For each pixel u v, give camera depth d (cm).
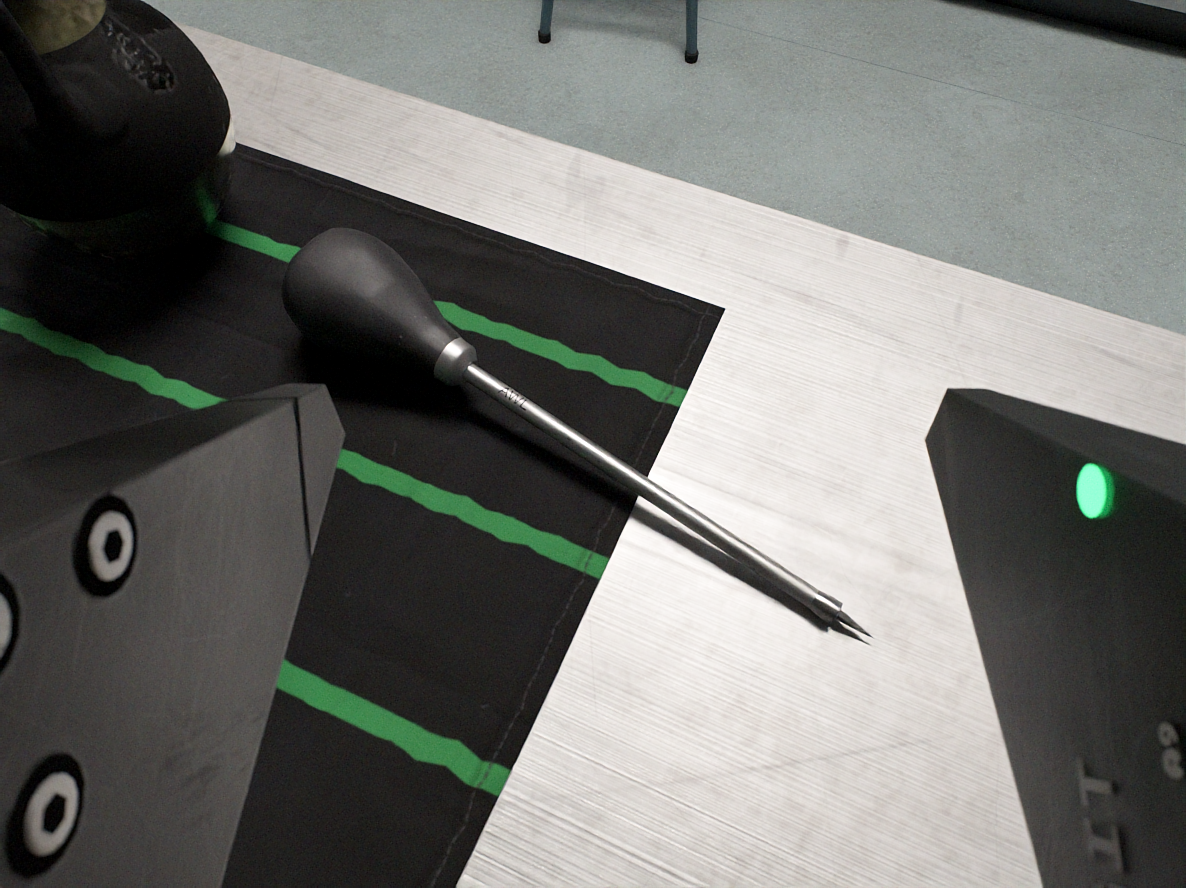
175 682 8.2
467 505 27.6
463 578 26.4
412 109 36.9
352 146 35.8
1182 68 178.0
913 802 23.4
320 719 24.3
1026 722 9.2
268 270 32.4
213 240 33.1
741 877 22.5
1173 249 154.3
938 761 23.9
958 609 26.0
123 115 26.3
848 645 25.5
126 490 7.3
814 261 32.7
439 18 187.1
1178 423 29.2
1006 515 9.8
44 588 6.3
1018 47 181.6
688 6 170.9
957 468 11.2
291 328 31.1
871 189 161.8
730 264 32.6
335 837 22.8
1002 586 9.8
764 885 22.4
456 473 28.1
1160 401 29.6
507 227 33.6
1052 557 8.7
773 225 33.6
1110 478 7.7
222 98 29.8
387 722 24.3
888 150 166.9
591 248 33.1
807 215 158.7
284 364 30.3
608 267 32.6
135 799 7.5
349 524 27.3
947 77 177.1
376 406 29.4
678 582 26.4
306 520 11.4
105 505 7.0
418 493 27.8
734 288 32.1
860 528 27.3
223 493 9.1
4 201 27.8
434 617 25.8
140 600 7.6
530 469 28.2
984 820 23.1
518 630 25.6
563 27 185.6
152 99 26.8
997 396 11.0
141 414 29.2
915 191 161.5
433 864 22.5
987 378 30.1
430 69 179.0
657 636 25.6
